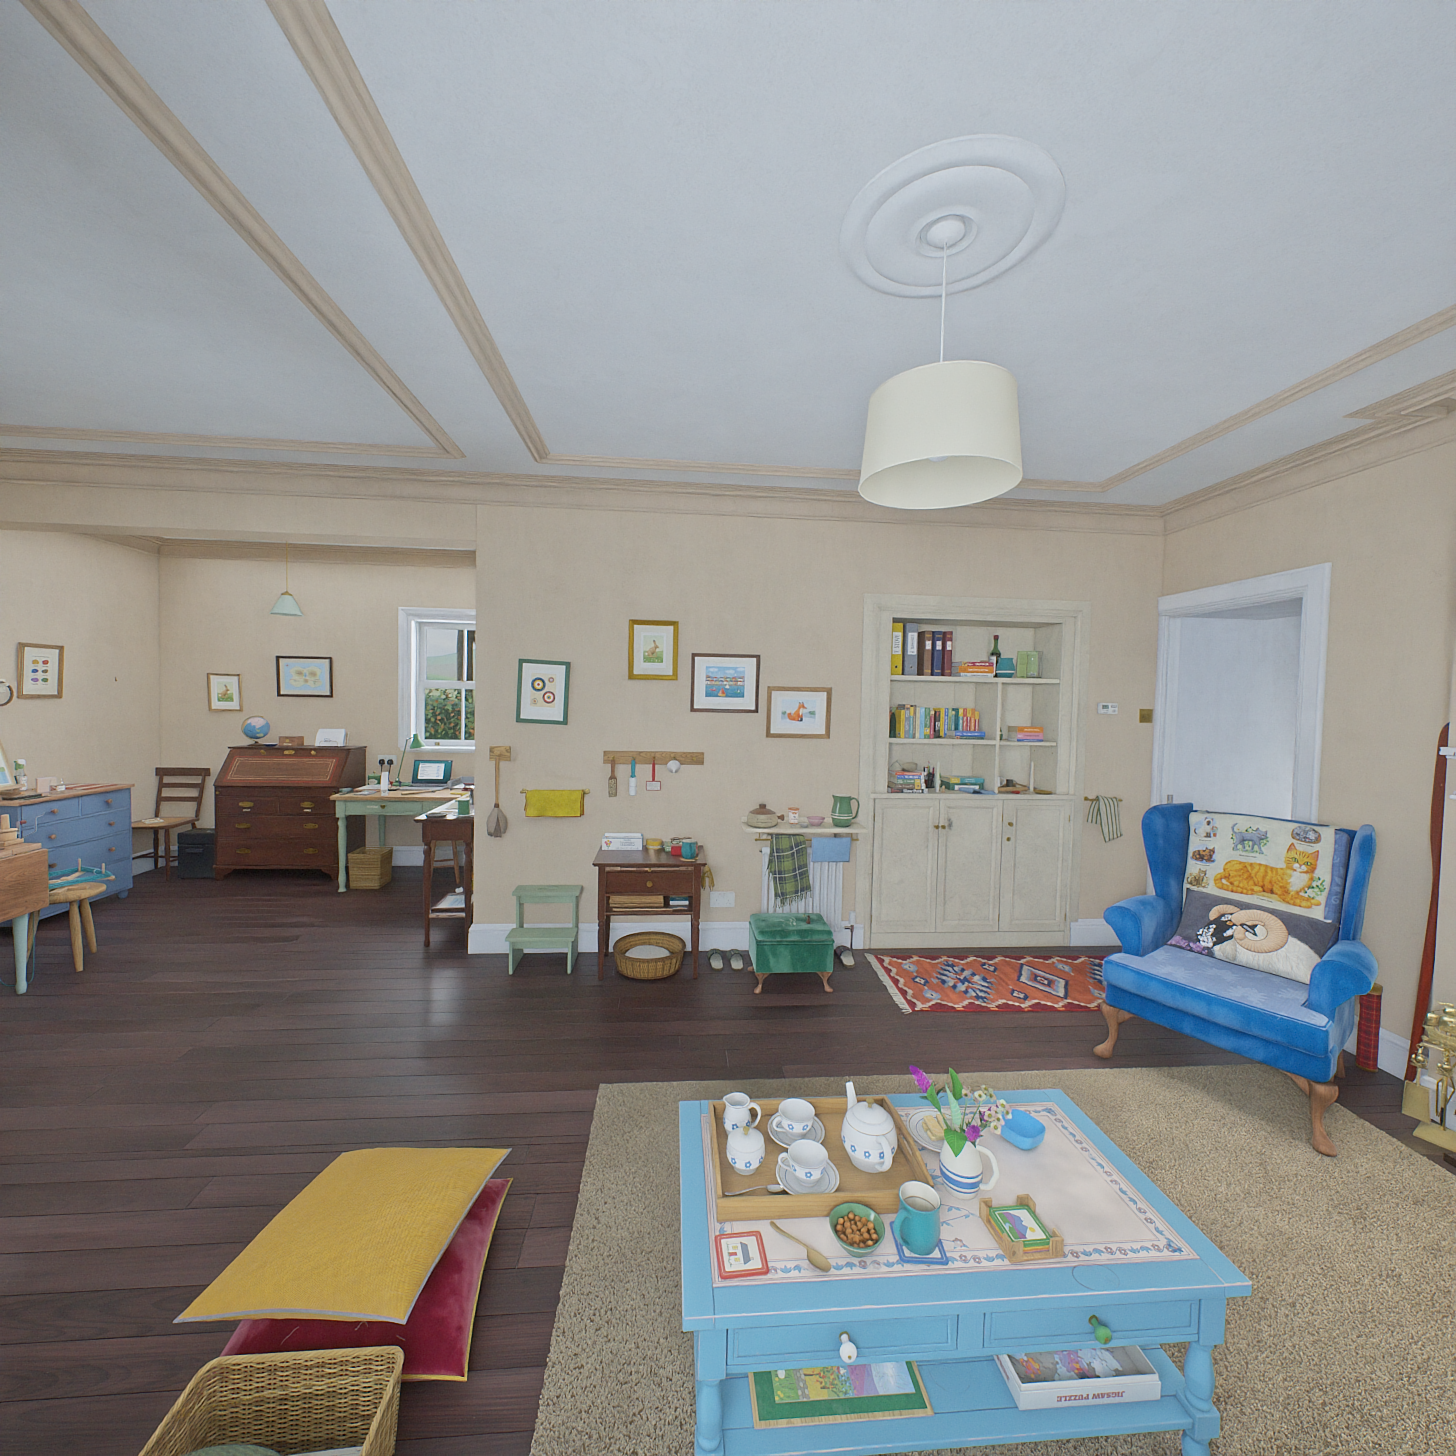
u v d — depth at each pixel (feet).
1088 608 13.069
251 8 3.662
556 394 8.287
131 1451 4.164
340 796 15.656
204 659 17.729
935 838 12.927
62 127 4.472
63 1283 5.321
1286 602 11.132
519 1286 5.382
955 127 4.323
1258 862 9.283
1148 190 4.815
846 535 12.630
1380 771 9.093
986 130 4.341
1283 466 10.037
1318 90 4.012
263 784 16.480
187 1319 4.392
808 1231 4.270
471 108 4.259
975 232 5.209
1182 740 13.325
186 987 10.611
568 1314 5.077
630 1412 4.412
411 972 11.361
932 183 4.710
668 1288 5.353
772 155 4.577
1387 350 6.792
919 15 3.624
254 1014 9.780
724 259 5.672
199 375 7.985
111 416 9.258
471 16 3.680
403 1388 4.575
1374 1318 5.221
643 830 12.509
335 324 6.656
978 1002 10.636
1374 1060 8.852
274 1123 7.336
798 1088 8.104
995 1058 9.002
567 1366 4.689
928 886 12.957
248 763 16.759
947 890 13.017
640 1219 6.056
